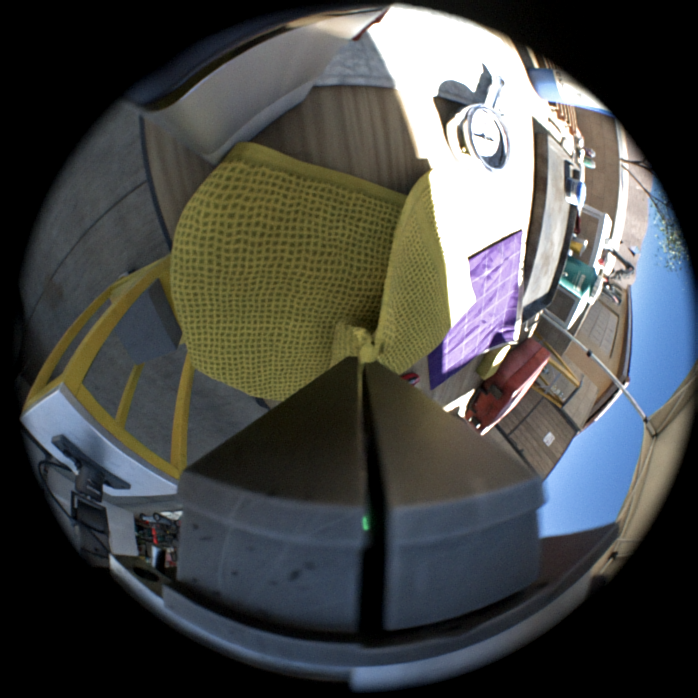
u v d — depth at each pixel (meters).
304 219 0.126
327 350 0.204
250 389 0.187
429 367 0.337
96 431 0.109
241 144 0.063
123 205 0.318
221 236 0.096
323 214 0.132
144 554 1.264
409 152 0.123
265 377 0.192
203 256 0.100
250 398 1.198
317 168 0.110
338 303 0.172
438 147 0.125
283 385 0.207
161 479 0.212
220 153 0.061
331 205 0.132
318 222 0.132
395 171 0.133
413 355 0.239
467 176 0.153
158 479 0.209
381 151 0.117
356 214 0.143
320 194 0.124
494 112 0.078
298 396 0.051
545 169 0.147
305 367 0.209
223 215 0.088
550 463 1.592
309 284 0.152
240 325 0.157
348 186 0.127
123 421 0.335
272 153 0.080
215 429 1.224
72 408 0.075
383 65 0.055
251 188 0.089
